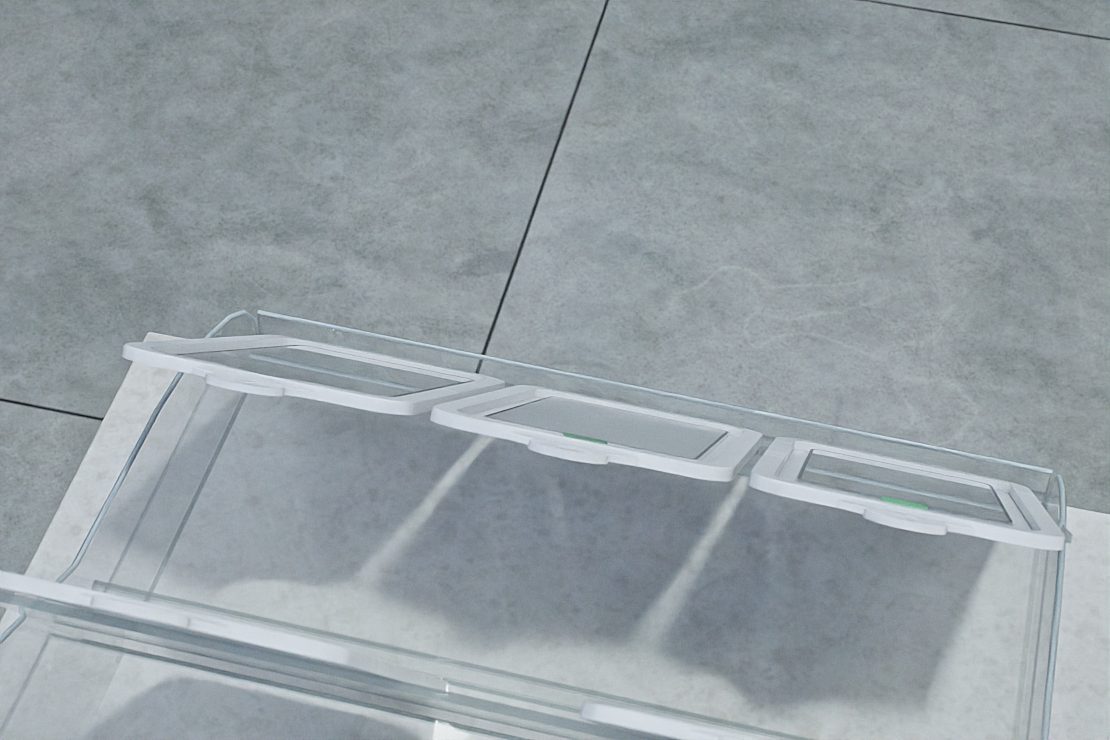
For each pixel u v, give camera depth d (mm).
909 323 2040
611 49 2314
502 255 2086
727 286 2067
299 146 2187
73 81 2246
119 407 854
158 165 2160
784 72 2296
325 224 2108
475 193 2147
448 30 2327
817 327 2033
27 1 2337
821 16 2366
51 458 1889
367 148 2189
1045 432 1950
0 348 1978
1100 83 2301
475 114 2231
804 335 2025
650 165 2185
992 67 2314
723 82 2281
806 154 2205
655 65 2297
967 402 1972
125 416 851
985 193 2173
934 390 1981
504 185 2157
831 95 2272
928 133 2235
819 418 1952
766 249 2105
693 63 2302
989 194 2172
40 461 1886
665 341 2013
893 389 1980
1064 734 762
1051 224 2144
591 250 2095
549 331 2017
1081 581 810
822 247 2109
